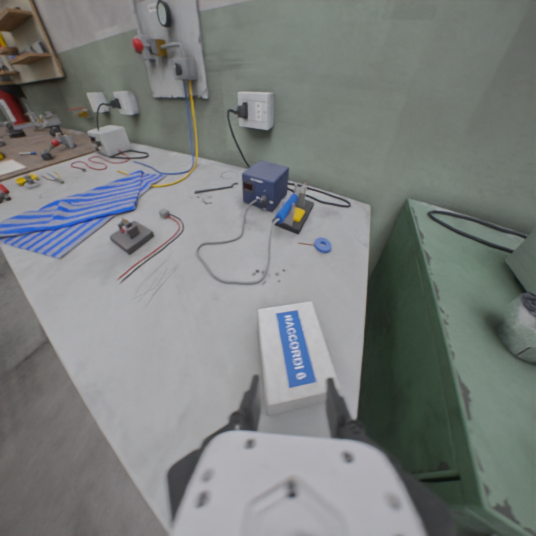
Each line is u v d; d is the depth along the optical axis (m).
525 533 0.109
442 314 0.230
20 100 1.815
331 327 0.274
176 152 0.887
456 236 0.359
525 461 0.133
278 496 0.064
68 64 1.011
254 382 0.149
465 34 0.306
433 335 0.233
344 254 0.388
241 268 0.353
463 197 0.421
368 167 0.507
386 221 0.550
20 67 1.334
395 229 0.513
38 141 1.152
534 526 0.110
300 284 0.330
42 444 0.803
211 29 0.534
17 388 0.950
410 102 0.394
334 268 0.359
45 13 0.890
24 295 1.385
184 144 0.841
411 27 0.338
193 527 0.057
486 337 0.208
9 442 0.796
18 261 0.351
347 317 0.286
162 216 0.463
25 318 1.247
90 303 0.289
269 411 0.186
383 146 0.463
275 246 0.400
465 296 0.252
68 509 0.677
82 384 0.210
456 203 0.435
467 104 0.347
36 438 0.816
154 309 0.287
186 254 0.377
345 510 0.059
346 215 0.500
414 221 0.395
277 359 0.202
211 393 0.212
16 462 0.753
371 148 0.480
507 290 0.261
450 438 0.162
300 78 0.485
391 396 0.290
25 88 1.568
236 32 0.505
